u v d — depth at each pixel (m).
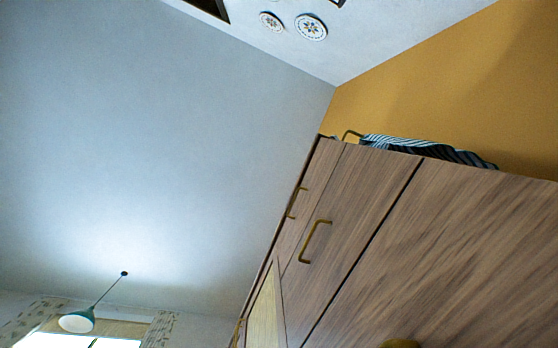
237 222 2.494
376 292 0.234
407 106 0.871
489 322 0.134
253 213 2.468
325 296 0.334
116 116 1.858
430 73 0.798
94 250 2.414
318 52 1.406
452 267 0.166
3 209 2.084
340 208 0.376
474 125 0.568
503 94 0.521
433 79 0.773
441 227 0.184
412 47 0.968
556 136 0.404
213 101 1.903
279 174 2.295
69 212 2.182
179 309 3.004
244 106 1.954
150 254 2.535
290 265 0.544
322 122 2.078
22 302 2.436
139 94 1.808
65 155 1.942
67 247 2.354
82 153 1.953
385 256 0.237
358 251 0.288
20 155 1.896
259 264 2.825
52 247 2.331
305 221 0.537
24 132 1.822
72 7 1.523
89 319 1.930
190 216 2.380
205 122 1.971
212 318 3.102
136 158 2.033
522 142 0.453
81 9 1.533
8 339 2.011
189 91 1.845
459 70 0.672
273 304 0.602
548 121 0.423
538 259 0.122
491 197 0.155
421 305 0.180
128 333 2.496
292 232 0.618
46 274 2.472
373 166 0.316
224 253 2.670
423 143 0.371
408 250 0.210
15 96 1.706
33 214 2.144
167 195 2.237
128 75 1.740
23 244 2.272
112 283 2.652
